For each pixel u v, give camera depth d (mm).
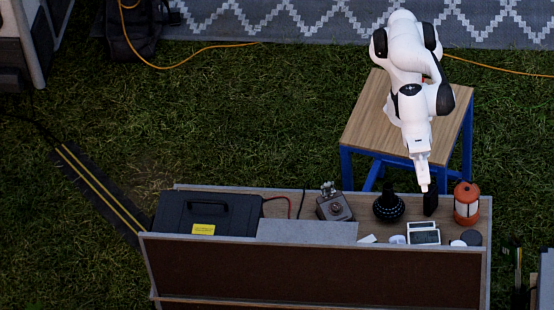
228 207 4265
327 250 4039
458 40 6159
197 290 4250
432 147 4856
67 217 5487
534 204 5460
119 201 5528
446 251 3997
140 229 5418
